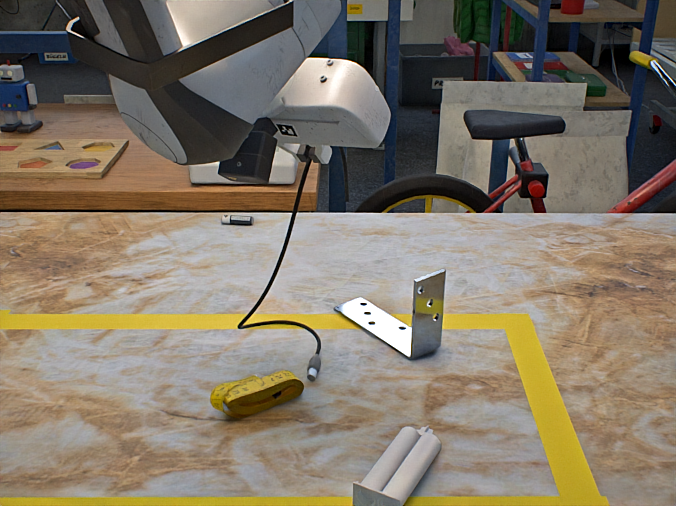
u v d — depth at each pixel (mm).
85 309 1009
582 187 2272
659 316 989
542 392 845
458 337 946
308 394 843
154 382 864
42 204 1482
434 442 742
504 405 825
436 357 907
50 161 1587
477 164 2285
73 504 697
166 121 492
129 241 1195
